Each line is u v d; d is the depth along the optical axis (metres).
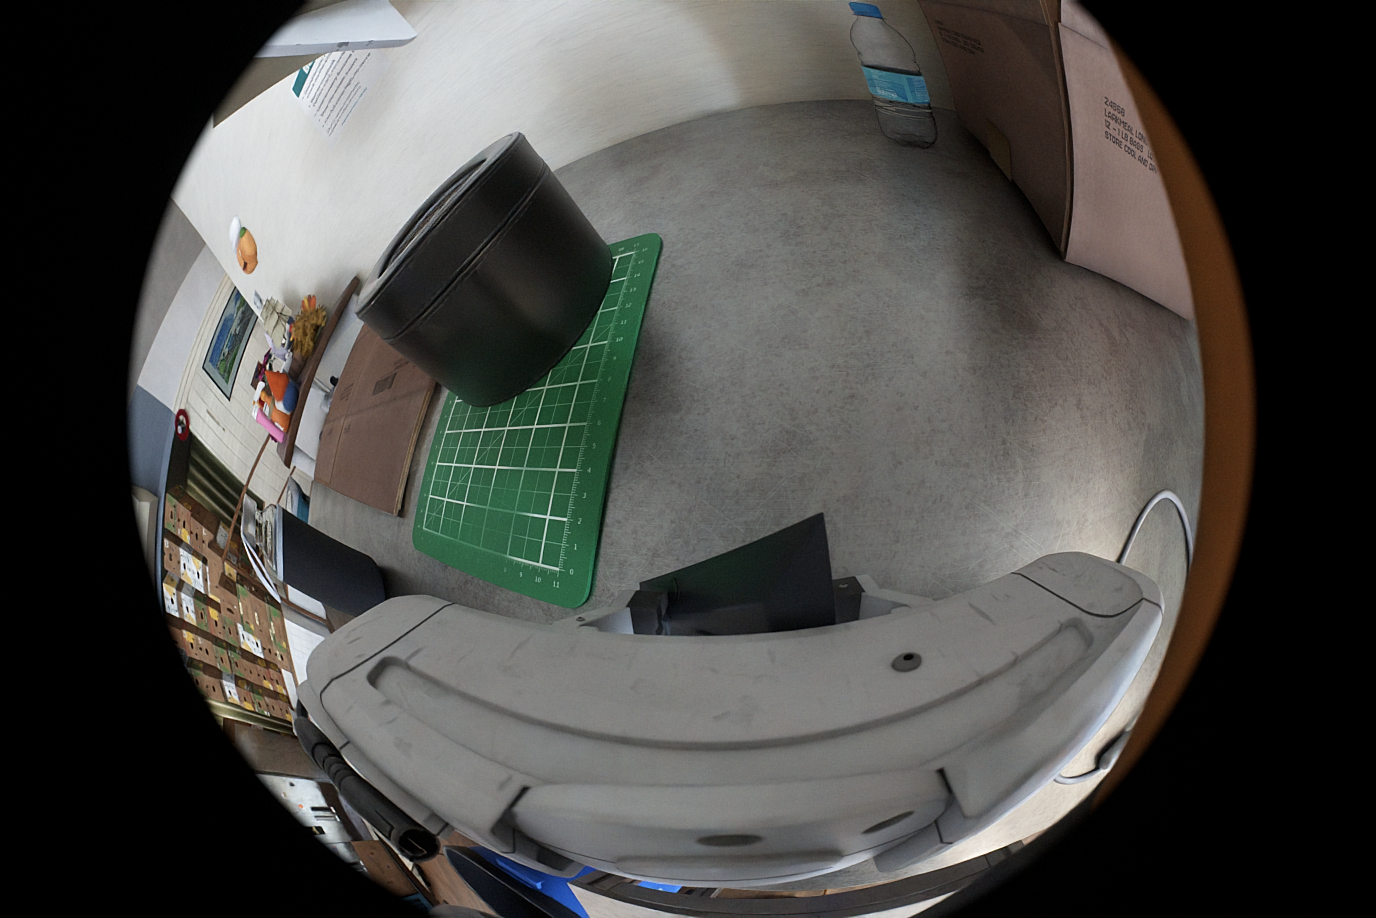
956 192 0.193
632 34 0.270
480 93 0.323
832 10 0.185
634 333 0.227
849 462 0.156
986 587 0.067
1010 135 0.127
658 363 0.215
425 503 0.242
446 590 0.204
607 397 0.213
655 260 0.254
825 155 0.255
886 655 0.056
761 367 0.191
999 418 0.134
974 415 0.140
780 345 0.192
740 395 0.188
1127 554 0.054
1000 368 0.141
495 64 0.276
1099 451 0.095
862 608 0.103
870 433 0.157
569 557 0.180
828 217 0.220
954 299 0.165
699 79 0.344
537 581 0.180
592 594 0.171
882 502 0.143
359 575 0.203
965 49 0.089
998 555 0.111
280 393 0.420
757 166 0.274
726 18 0.239
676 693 0.056
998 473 0.125
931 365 0.158
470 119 0.367
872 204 0.213
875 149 0.241
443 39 0.173
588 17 0.229
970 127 0.203
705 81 0.346
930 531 0.130
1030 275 0.148
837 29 0.218
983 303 0.157
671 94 0.370
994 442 0.131
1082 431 0.106
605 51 0.296
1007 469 0.124
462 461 0.241
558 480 0.202
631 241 0.273
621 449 0.200
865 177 0.228
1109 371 0.101
